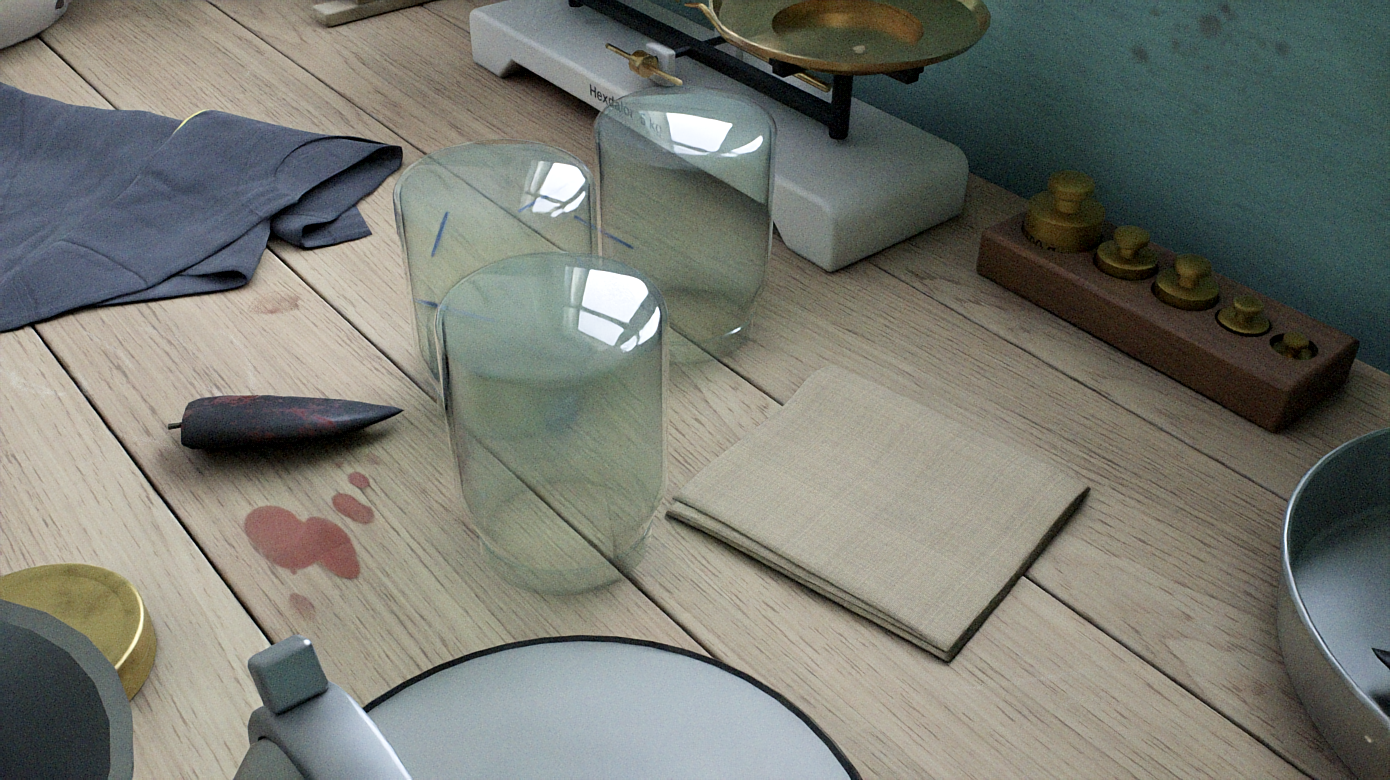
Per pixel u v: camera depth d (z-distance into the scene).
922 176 0.804
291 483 0.629
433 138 0.923
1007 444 0.662
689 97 0.877
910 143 0.828
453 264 0.790
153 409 0.672
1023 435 0.668
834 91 0.802
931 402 0.688
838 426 0.658
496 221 0.832
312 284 0.770
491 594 0.573
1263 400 0.667
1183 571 0.591
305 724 0.295
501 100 0.975
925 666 0.544
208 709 0.520
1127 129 0.823
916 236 0.826
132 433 0.657
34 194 0.842
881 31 0.798
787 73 0.759
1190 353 0.690
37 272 0.750
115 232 0.792
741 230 0.828
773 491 0.620
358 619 0.560
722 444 0.658
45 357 0.707
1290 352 0.680
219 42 1.053
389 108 0.961
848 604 0.567
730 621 0.562
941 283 0.782
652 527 0.608
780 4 0.804
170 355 0.710
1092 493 0.633
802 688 0.534
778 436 0.652
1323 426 0.678
